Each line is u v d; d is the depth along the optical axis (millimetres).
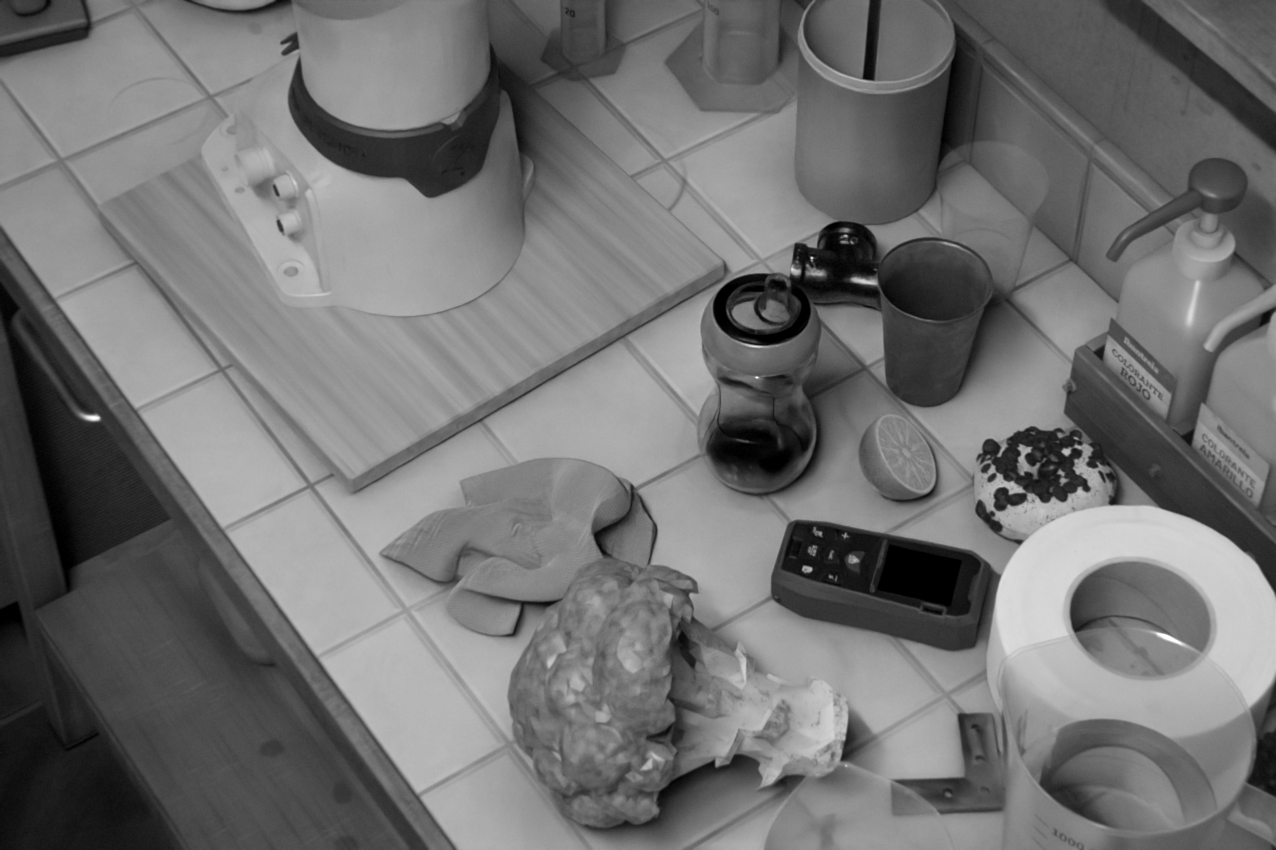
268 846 2215
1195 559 1548
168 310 1722
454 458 1650
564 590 1551
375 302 1698
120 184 1795
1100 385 1639
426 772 1501
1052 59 1726
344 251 1677
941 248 1664
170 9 1911
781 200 1804
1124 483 1653
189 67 1872
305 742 2282
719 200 1803
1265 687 1490
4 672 2573
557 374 1697
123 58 1876
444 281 1696
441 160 1632
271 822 2230
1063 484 1607
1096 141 1706
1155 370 1601
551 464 1624
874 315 1739
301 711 2303
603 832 1480
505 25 1911
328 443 1633
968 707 1541
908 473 1620
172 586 2385
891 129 1729
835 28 1782
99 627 2353
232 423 1663
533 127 1820
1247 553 1578
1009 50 1763
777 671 1554
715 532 1619
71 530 2475
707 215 1793
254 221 1741
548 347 1690
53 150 1814
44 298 1725
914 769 1513
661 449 1660
